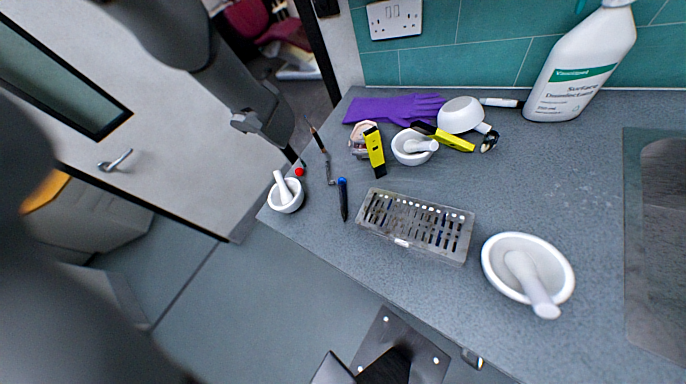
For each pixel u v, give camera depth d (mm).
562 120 426
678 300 364
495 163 430
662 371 232
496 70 511
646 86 405
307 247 474
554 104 406
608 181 346
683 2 317
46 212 1768
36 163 73
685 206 410
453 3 453
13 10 684
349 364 1042
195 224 1512
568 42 339
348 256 429
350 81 784
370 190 461
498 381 846
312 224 504
